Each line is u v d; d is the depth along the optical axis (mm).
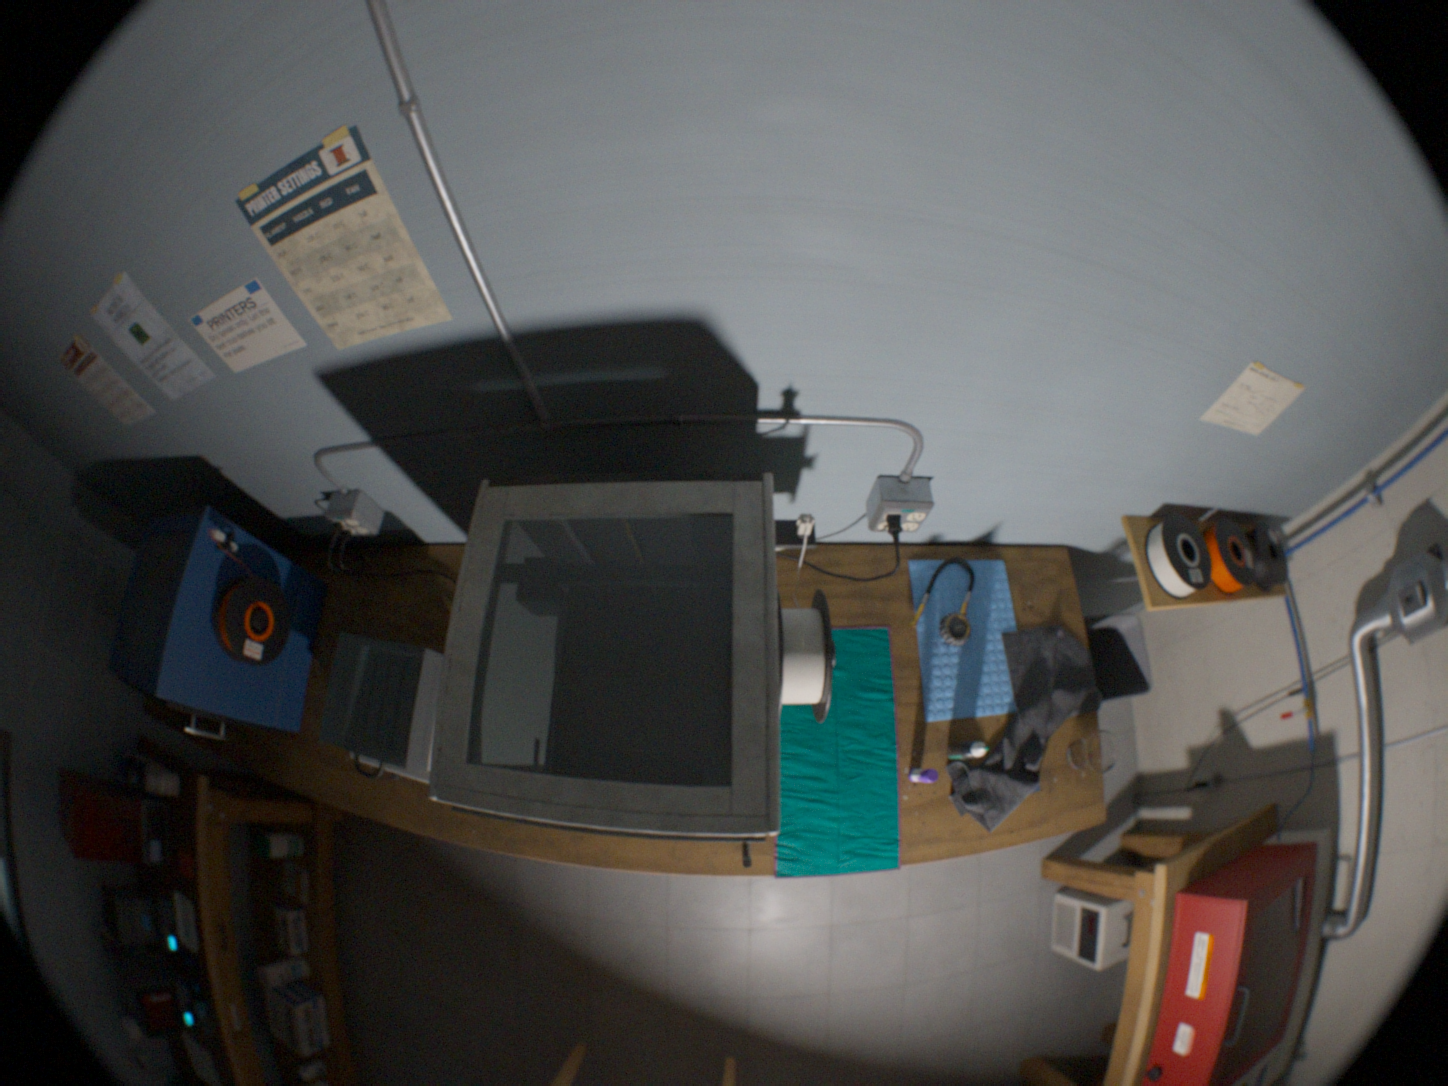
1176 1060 374
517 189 355
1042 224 358
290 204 289
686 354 582
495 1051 1139
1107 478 778
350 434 684
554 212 386
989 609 996
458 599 537
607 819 437
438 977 1273
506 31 206
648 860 811
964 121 279
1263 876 502
